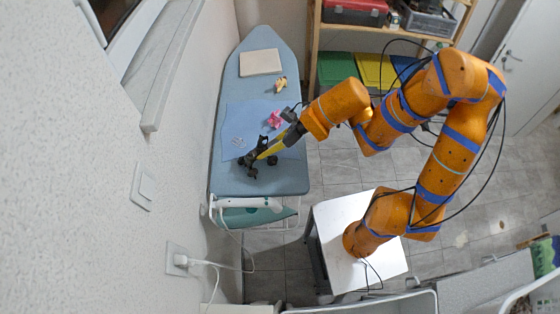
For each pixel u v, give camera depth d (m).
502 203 1.731
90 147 0.320
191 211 0.790
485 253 1.547
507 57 1.217
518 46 1.098
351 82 0.631
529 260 0.703
